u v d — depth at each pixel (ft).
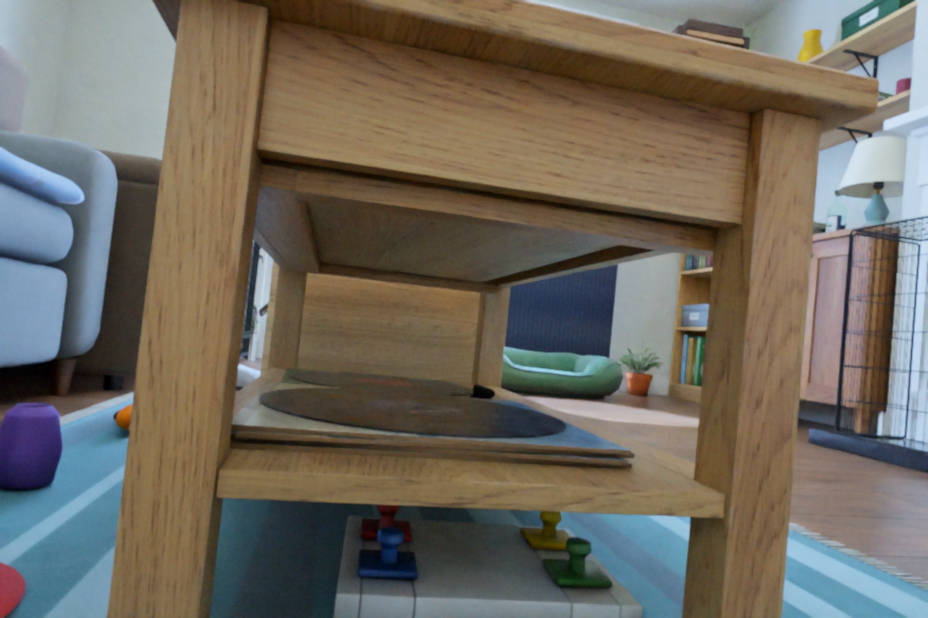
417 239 2.370
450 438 1.538
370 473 1.305
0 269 3.580
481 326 4.048
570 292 11.567
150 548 1.173
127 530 1.165
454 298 4.417
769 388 1.466
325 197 1.437
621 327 12.238
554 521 2.078
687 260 12.287
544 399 8.784
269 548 2.047
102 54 10.309
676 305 12.333
